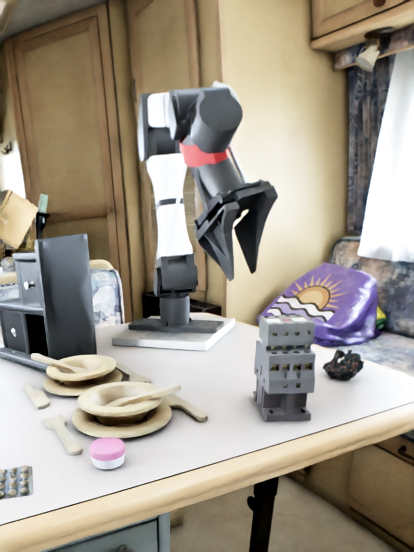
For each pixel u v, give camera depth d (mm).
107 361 737
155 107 738
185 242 850
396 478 1172
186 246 852
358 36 1265
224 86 525
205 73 1454
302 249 1752
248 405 606
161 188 829
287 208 1657
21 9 1765
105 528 447
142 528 530
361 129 1535
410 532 1158
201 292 1894
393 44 1223
